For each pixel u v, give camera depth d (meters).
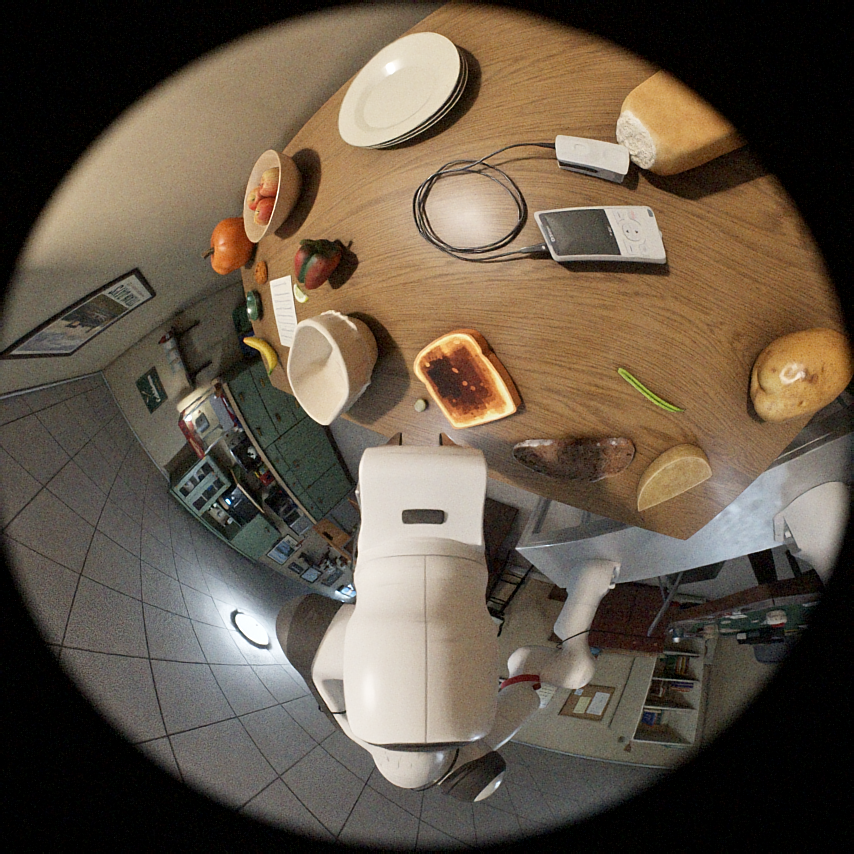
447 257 0.209
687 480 0.119
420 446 0.121
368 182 0.160
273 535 2.425
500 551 2.149
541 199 0.102
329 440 2.746
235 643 0.477
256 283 0.472
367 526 0.118
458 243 0.189
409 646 0.060
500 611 1.484
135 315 0.339
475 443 0.364
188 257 0.348
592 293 0.143
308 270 0.245
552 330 0.198
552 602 1.643
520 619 1.589
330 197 0.196
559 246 0.116
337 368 0.446
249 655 0.467
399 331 0.317
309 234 0.269
